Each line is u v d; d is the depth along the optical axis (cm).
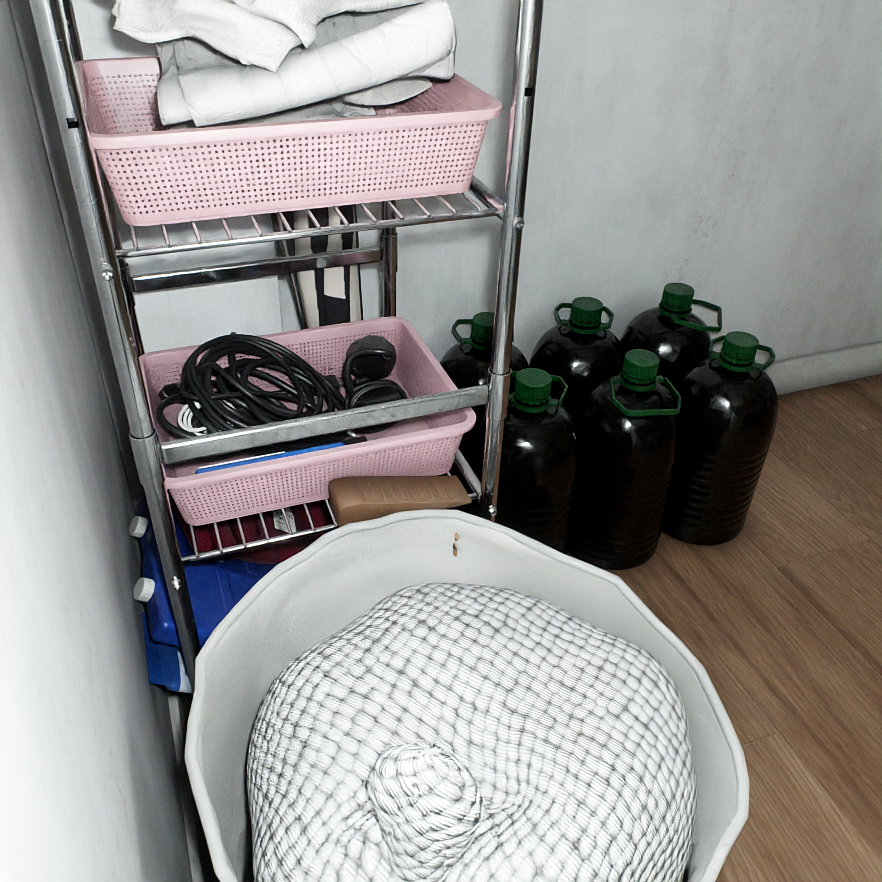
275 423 63.6
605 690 58.6
